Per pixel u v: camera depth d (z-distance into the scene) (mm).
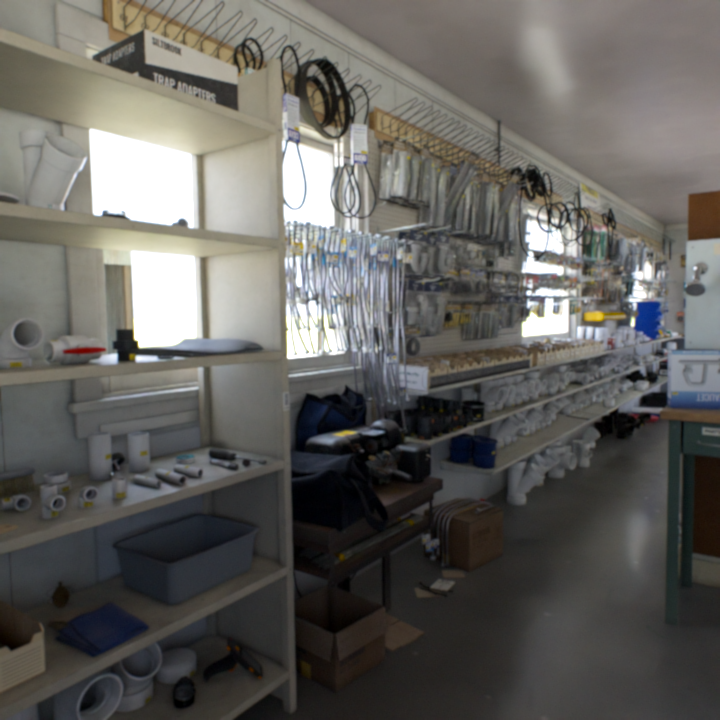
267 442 2009
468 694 2091
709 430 2407
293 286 2324
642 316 7641
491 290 4040
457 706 2028
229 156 2028
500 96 3782
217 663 1935
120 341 1542
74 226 1400
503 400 3757
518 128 4439
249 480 2072
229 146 2006
